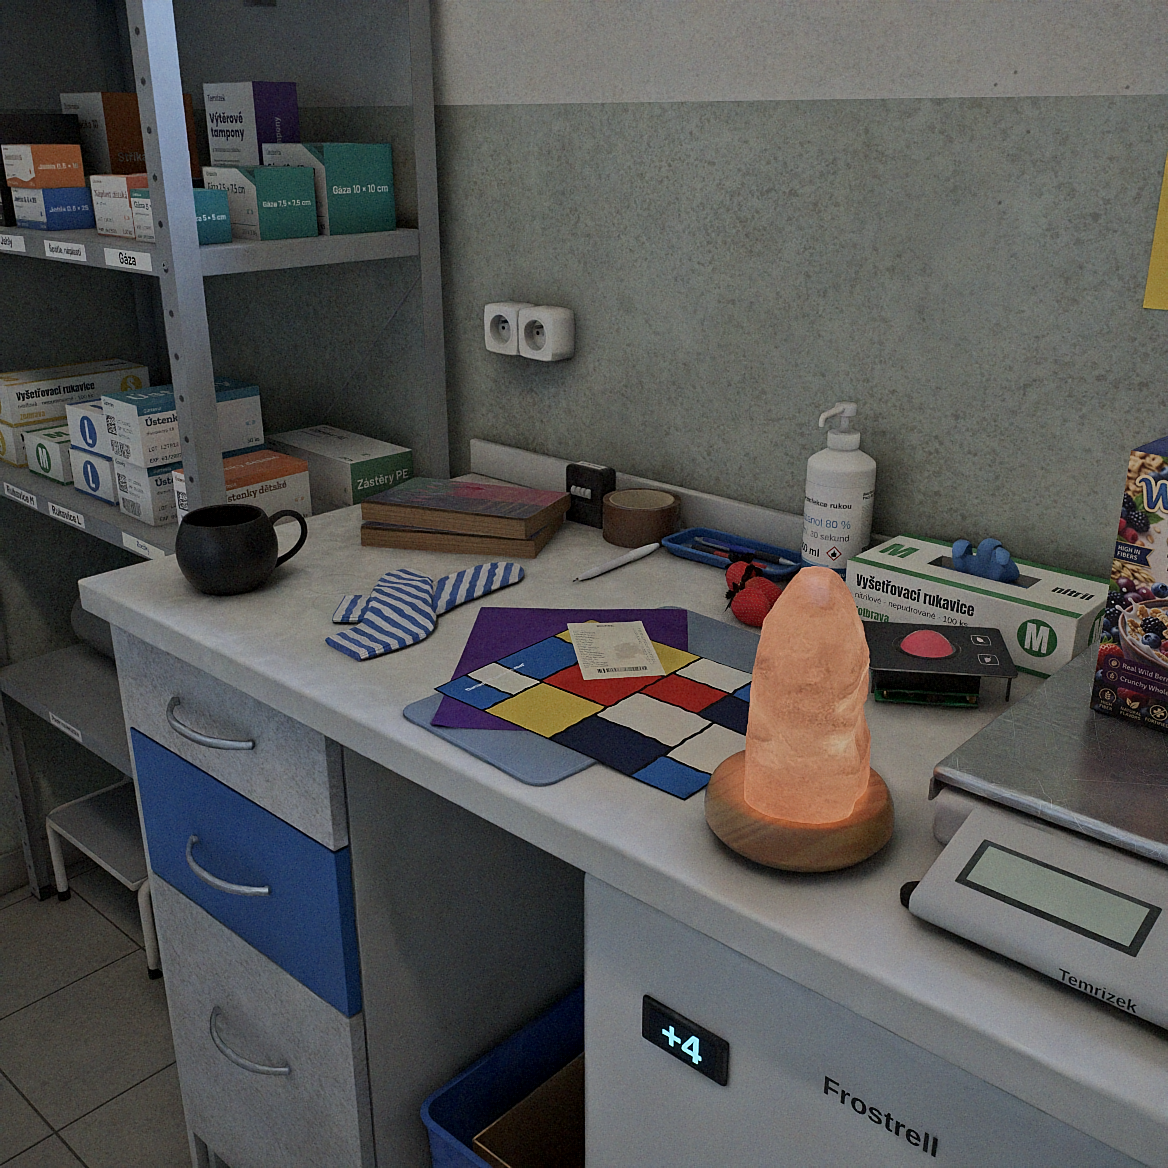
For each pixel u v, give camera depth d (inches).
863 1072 31.42
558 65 58.37
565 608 50.19
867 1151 32.07
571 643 46.37
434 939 51.90
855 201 49.83
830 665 30.37
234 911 53.86
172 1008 61.92
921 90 46.76
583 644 46.23
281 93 65.27
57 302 83.94
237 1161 61.44
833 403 53.04
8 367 82.53
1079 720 35.12
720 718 40.70
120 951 84.93
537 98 59.80
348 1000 48.95
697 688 42.69
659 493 59.42
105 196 61.17
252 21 73.25
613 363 61.01
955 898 29.59
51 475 73.61
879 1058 30.92
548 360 61.82
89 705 79.59
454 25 62.24
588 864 34.64
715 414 57.54
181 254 54.53
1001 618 44.26
